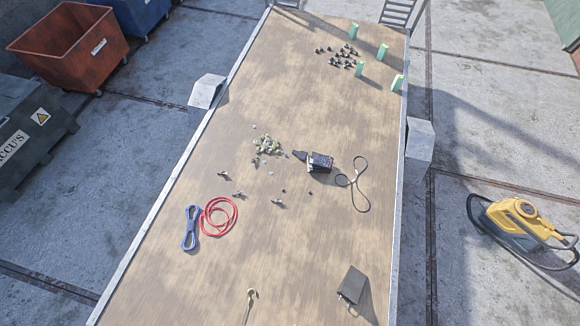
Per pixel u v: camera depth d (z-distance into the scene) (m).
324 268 1.702
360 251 1.761
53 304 2.022
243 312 1.568
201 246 1.764
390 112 2.410
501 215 2.194
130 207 2.438
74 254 2.215
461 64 3.559
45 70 2.759
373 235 1.818
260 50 2.851
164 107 3.085
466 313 2.027
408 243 2.300
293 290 1.633
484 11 4.251
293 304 1.593
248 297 1.598
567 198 2.545
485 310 2.040
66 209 2.420
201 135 2.245
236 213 1.878
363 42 2.949
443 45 3.772
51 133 2.588
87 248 2.242
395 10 2.986
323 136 2.257
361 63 2.509
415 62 3.568
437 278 2.155
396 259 1.726
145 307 1.575
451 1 4.397
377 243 1.790
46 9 3.291
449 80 3.391
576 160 2.775
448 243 2.305
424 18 4.123
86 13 3.084
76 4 3.013
